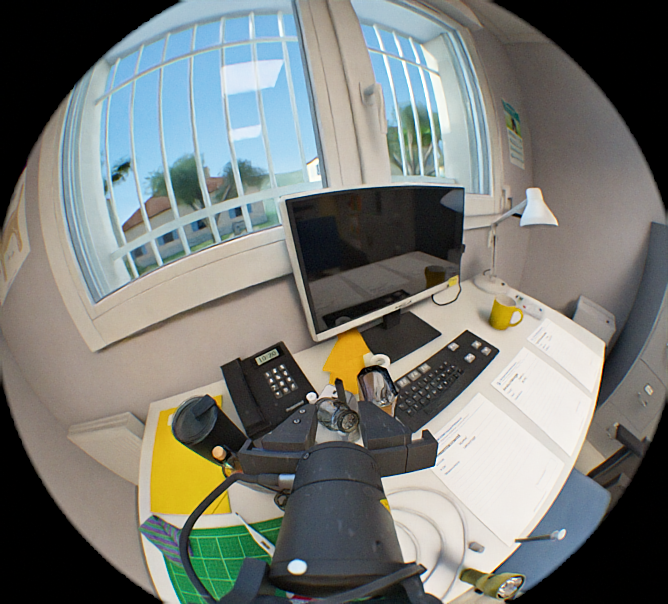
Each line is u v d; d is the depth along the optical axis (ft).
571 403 0.774
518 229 3.150
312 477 0.273
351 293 1.417
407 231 1.385
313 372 1.717
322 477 0.267
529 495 0.457
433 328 1.902
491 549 0.289
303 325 1.923
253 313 1.655
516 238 3.238
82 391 0.963
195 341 1.514
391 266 1.463
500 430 0.923
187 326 1.431
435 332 1.848
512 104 1.623
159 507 0.569
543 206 1.142
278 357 1.643
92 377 1.033
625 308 1.223
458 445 0.950
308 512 0.190
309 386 1.472
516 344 1.501
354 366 1.647
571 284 2.768
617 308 1.477
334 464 0.300
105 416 1.209
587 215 1.798
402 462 0.377
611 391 0.998
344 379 1.558
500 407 1.066
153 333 1.299
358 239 1.255
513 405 1.035
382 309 1.631
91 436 0.867
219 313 1.520
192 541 0.440
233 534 0.574
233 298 1.523
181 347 1.471
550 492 0.376
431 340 1.787
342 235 1.198
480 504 0.576
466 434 0.994
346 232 1.200
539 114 1.549
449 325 1.951
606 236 1.456
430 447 0.377
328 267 1.256
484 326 1.822
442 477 0.808
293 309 1.804
